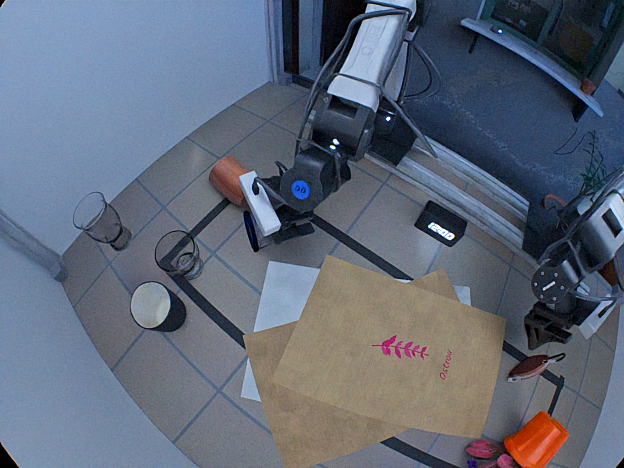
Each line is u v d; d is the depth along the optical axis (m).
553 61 1.059
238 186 0.536
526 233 0.540
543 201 1.376
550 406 0.361
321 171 0.296
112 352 0.406
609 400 0.304
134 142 0.567
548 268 0.259
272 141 0.706
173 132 0.662
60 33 0.241
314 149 0.326
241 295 0.494
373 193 0.630
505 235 0.551
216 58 0.627
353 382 0.418
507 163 1.713
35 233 0.399
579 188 1.350
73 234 0.514
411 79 1.766
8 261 0.275
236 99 0.797
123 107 0.483
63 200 0.449
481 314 0.484
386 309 0.488
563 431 0.209
